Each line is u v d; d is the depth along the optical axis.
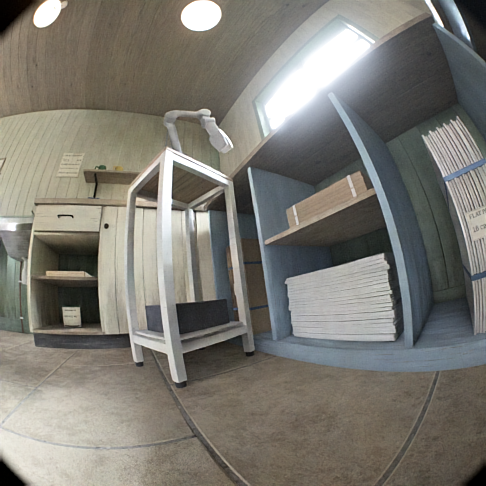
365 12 0.510
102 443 0.161
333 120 0.622
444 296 0.521
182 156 0.696
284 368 0.556
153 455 0.170
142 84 1.506
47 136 1.200
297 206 0.778
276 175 0.973
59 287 1.125
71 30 0.463
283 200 0.945
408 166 0.658
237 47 1.309
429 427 0.112
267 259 0.795
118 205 1.055
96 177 1.386
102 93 1.404
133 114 1.845
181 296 1.137
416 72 0.316
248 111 1.793
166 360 0.734
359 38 0.717
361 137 0.447
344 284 0.543
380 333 0.429
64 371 0.428
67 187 1.315
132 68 1.263
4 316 0.707
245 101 1.848
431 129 0.520
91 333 0.811
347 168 0.946
